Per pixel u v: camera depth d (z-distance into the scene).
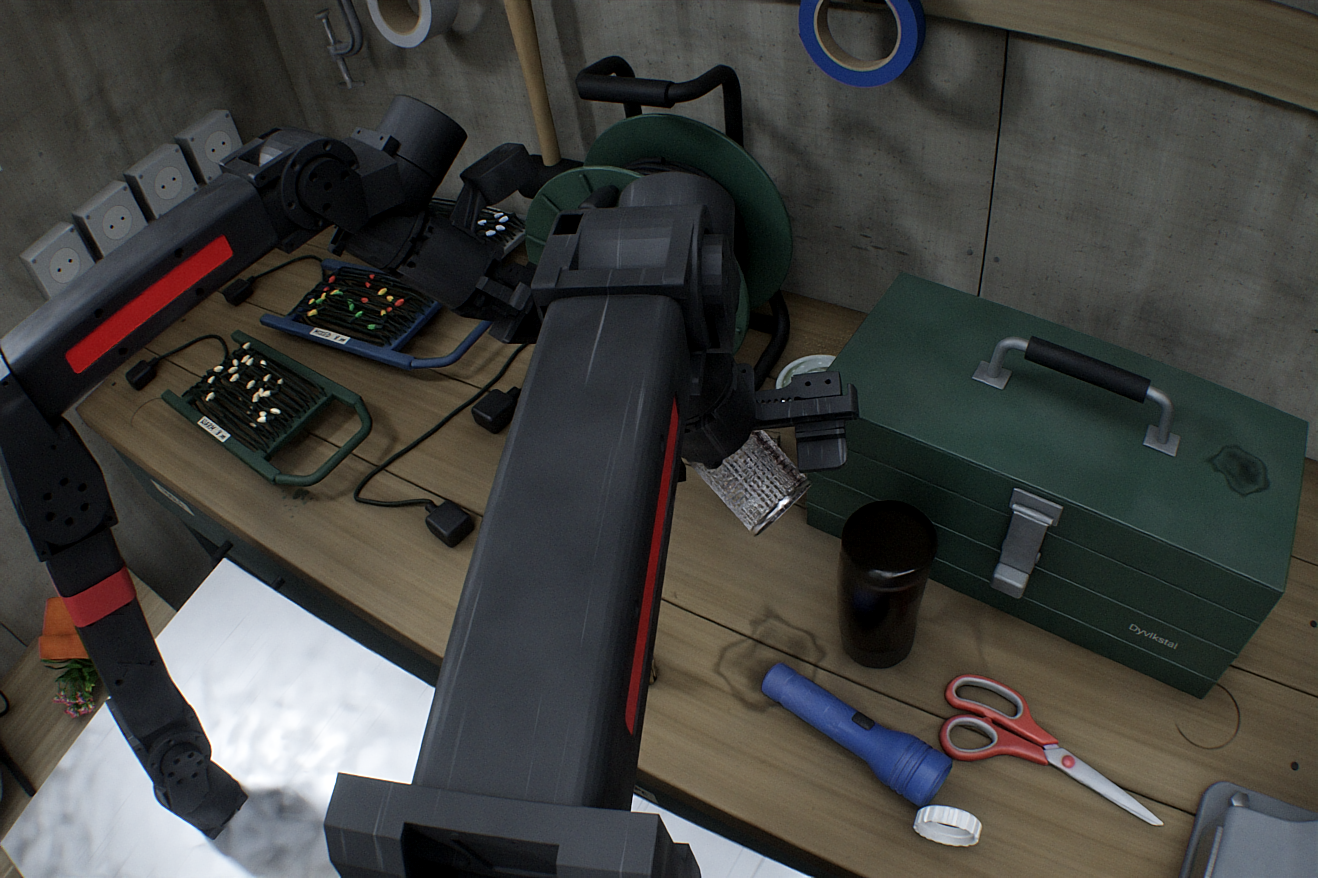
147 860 0.625
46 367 0.400
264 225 0.483
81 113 0.951
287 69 1.233
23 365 0.388
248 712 0.723
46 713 1.018
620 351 0.292
